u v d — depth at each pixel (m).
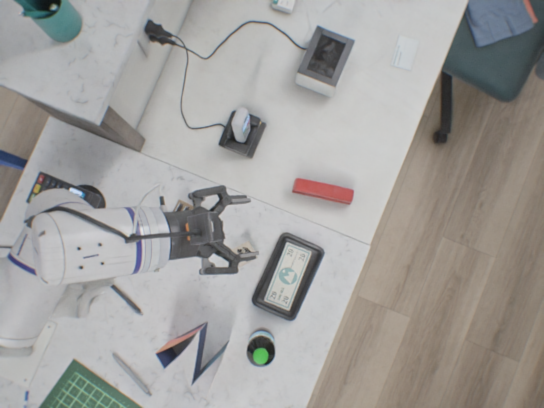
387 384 1.908
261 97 1.243
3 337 0.713
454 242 1.950
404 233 1.954
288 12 1.258
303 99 1.242
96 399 1.183
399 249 1.949
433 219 1.958
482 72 1.523
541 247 1.947
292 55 1.251
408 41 1.251
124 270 0.674
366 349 1.919
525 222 1.955
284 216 1.219
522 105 1.993
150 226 0.679
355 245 1.213
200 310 1.202
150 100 1.244
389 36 1.254
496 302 1.931
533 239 1.950
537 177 1.969
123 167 1.231
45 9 0.901
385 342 1.921
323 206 1.221
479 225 1.955
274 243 1.214
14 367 1.188
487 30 1.523
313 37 1.169
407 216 1.959
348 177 1.226
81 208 0.681
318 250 1.202
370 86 1.244
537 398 1.901
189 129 1.237
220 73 1.249
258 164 1.230
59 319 1.202
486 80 1.524
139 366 1.192
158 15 1.091
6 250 1.216
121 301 1.204
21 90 0.909
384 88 1.244
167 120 1.240
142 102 1.208
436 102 1.995
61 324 1.201
